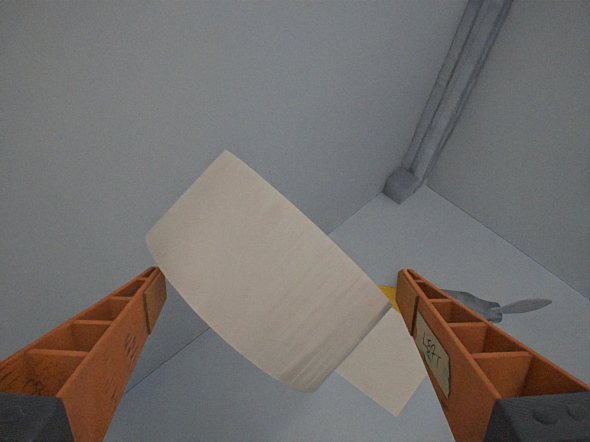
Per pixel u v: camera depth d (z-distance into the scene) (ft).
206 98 0.839
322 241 0.419
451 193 2.207
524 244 2.040
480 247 2.045
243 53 0.838
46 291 0.816
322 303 0.427
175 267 0.434
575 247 1.851
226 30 0.766
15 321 0.795
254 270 0.415
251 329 0.413
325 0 0.923
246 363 1.503
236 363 1.498
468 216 2.182
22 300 0.779
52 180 0.677
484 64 1.748
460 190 2.158
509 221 2.040
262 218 0.424
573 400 0.257
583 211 1.746
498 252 2.040
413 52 1.452
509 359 0.314
